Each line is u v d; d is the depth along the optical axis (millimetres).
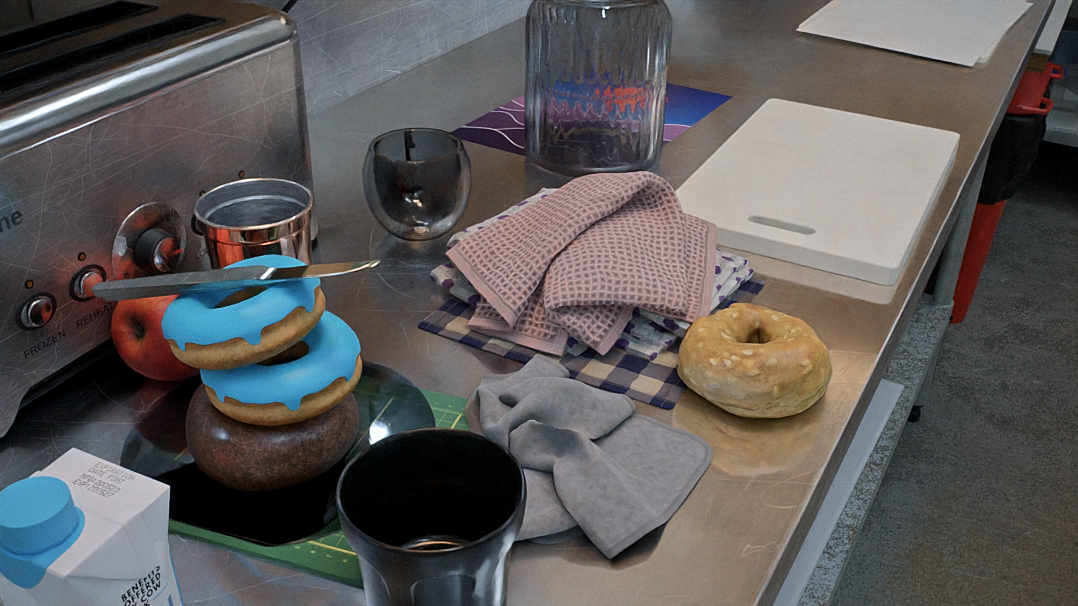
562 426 659
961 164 1083
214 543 587
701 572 575
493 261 786
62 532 395
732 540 597
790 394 677
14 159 614
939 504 1960
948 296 2015
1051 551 1853
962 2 1635
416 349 764
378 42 1245
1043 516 1933
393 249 897
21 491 400
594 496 590
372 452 545
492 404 660
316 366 597
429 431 558
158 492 425
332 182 1015
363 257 884
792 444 674
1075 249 2882
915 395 1799
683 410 705
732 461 659
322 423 617
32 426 676
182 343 579
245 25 775
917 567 1817
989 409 2224
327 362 601
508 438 636
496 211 965
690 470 648
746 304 753
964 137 1150
